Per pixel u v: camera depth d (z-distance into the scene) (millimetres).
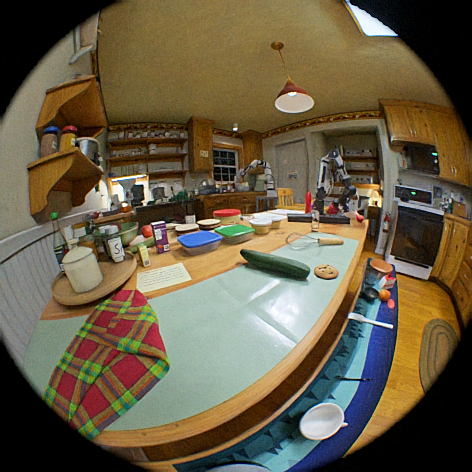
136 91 1008
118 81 692
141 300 230
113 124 1540
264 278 318
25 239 143
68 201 563
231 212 842
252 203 2949
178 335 172
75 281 174
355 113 1314
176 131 2294
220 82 1213
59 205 445
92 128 575
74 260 176
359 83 653
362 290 526
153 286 295
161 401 67
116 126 1598
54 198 386
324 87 1029
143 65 626
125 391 61
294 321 187
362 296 487
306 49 495
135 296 239
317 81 957
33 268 171
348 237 517
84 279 191
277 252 450
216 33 423
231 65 899
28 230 163
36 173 176
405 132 629
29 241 168
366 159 2139
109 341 117
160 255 470
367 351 223
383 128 1025
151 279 323
